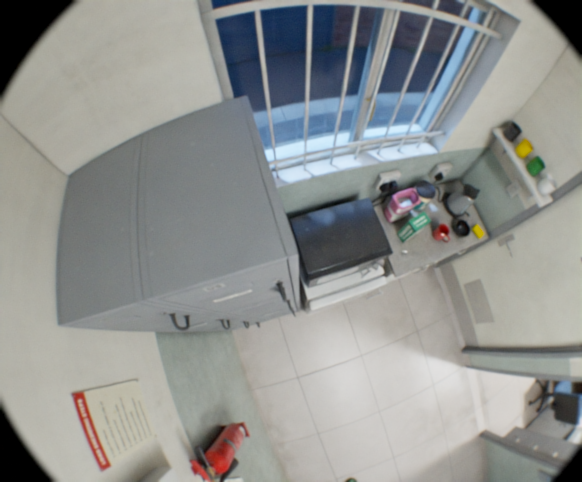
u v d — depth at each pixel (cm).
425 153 109.5
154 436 51.9
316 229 117.0
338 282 135.5
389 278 164.9
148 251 40.0
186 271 39.0
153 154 47.1
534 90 63.7
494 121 89.0
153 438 50.9
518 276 123.3
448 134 97.1
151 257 39.6
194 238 40.8
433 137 108.8
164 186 44.2
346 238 115.8
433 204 145.4
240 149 46.8
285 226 41.6
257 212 42.4
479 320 173.5
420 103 78.4
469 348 188.0
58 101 27.5
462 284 191.4
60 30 13.8
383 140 96.1
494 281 149.2
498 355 144.7
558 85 48.3
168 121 50.5
